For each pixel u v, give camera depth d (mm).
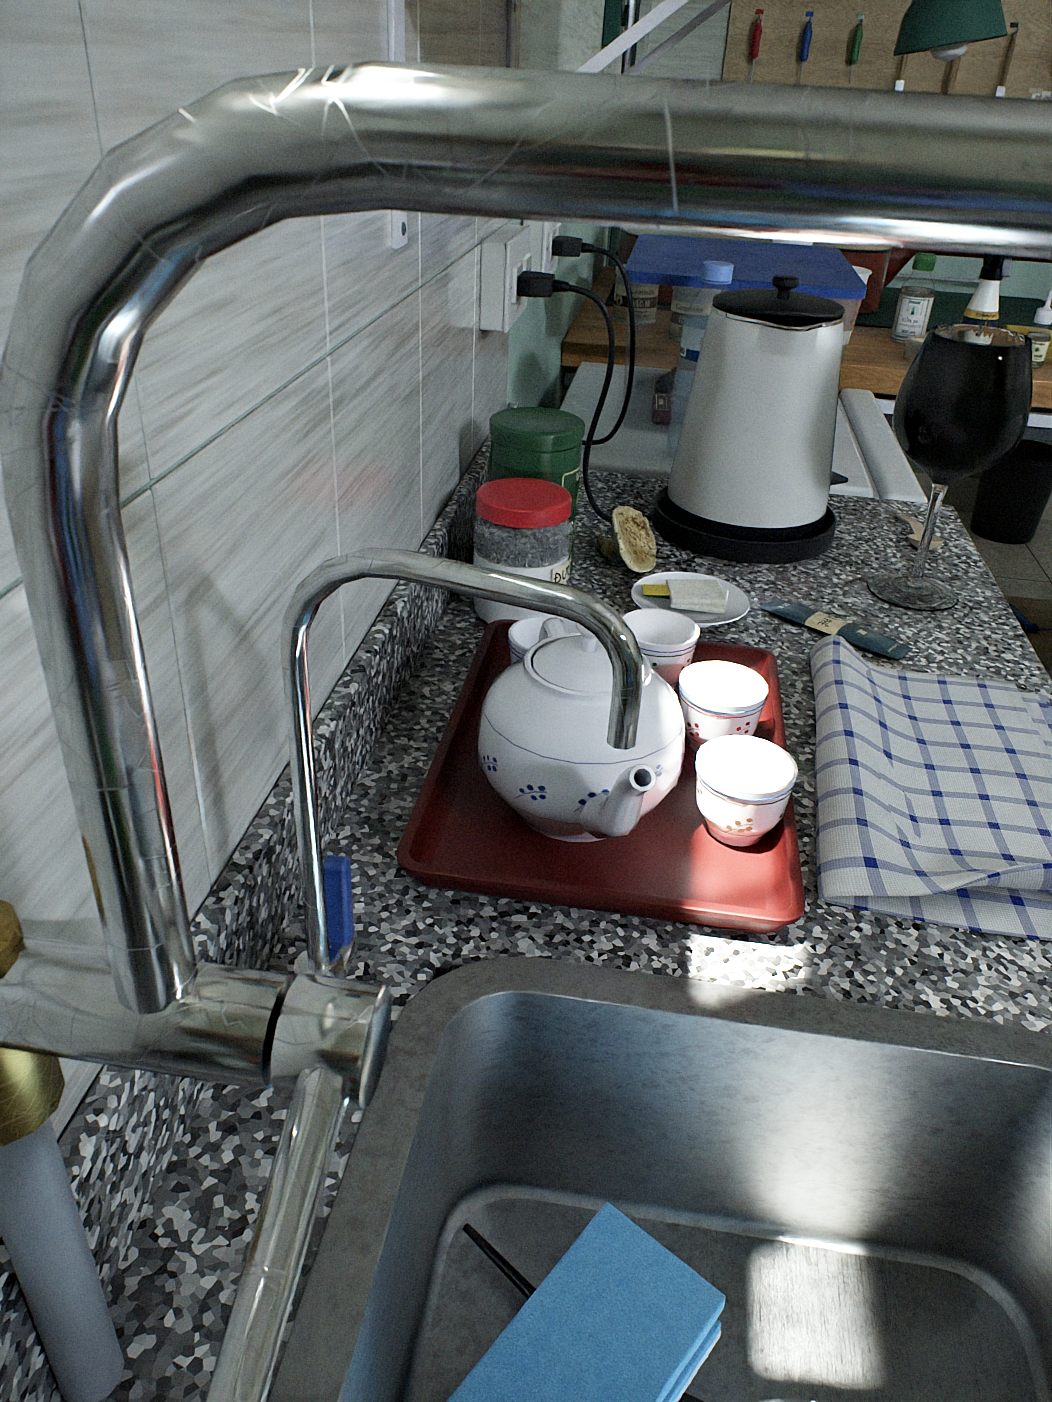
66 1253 307
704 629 852
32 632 304
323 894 429
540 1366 460
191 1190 413
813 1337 529
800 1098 519
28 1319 324
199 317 386
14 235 275
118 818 208
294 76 139
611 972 521
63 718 196
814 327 880
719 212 137
